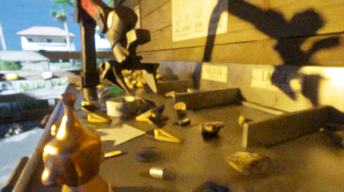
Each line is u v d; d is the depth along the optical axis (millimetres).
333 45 546
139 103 756
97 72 822
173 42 1467
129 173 320
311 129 504
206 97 762
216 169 327
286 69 628
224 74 896
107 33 512
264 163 308
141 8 2069
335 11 532
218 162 348
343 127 501
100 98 718
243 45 845
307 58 612
